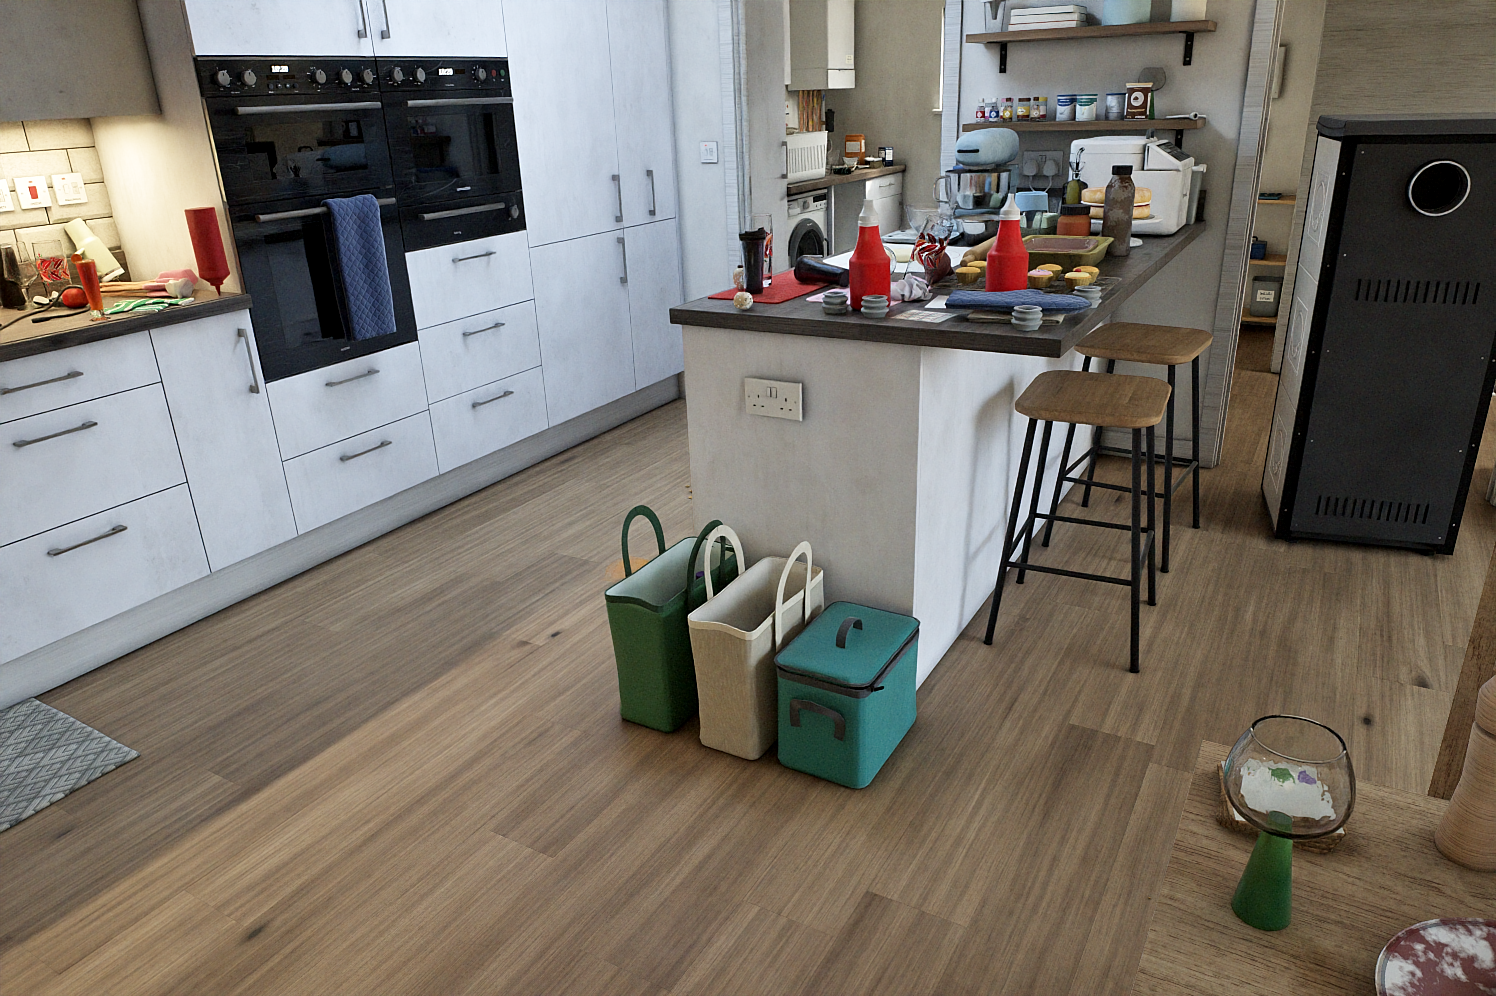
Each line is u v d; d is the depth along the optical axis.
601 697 2.509
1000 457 2.792
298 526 3.147
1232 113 3.388
